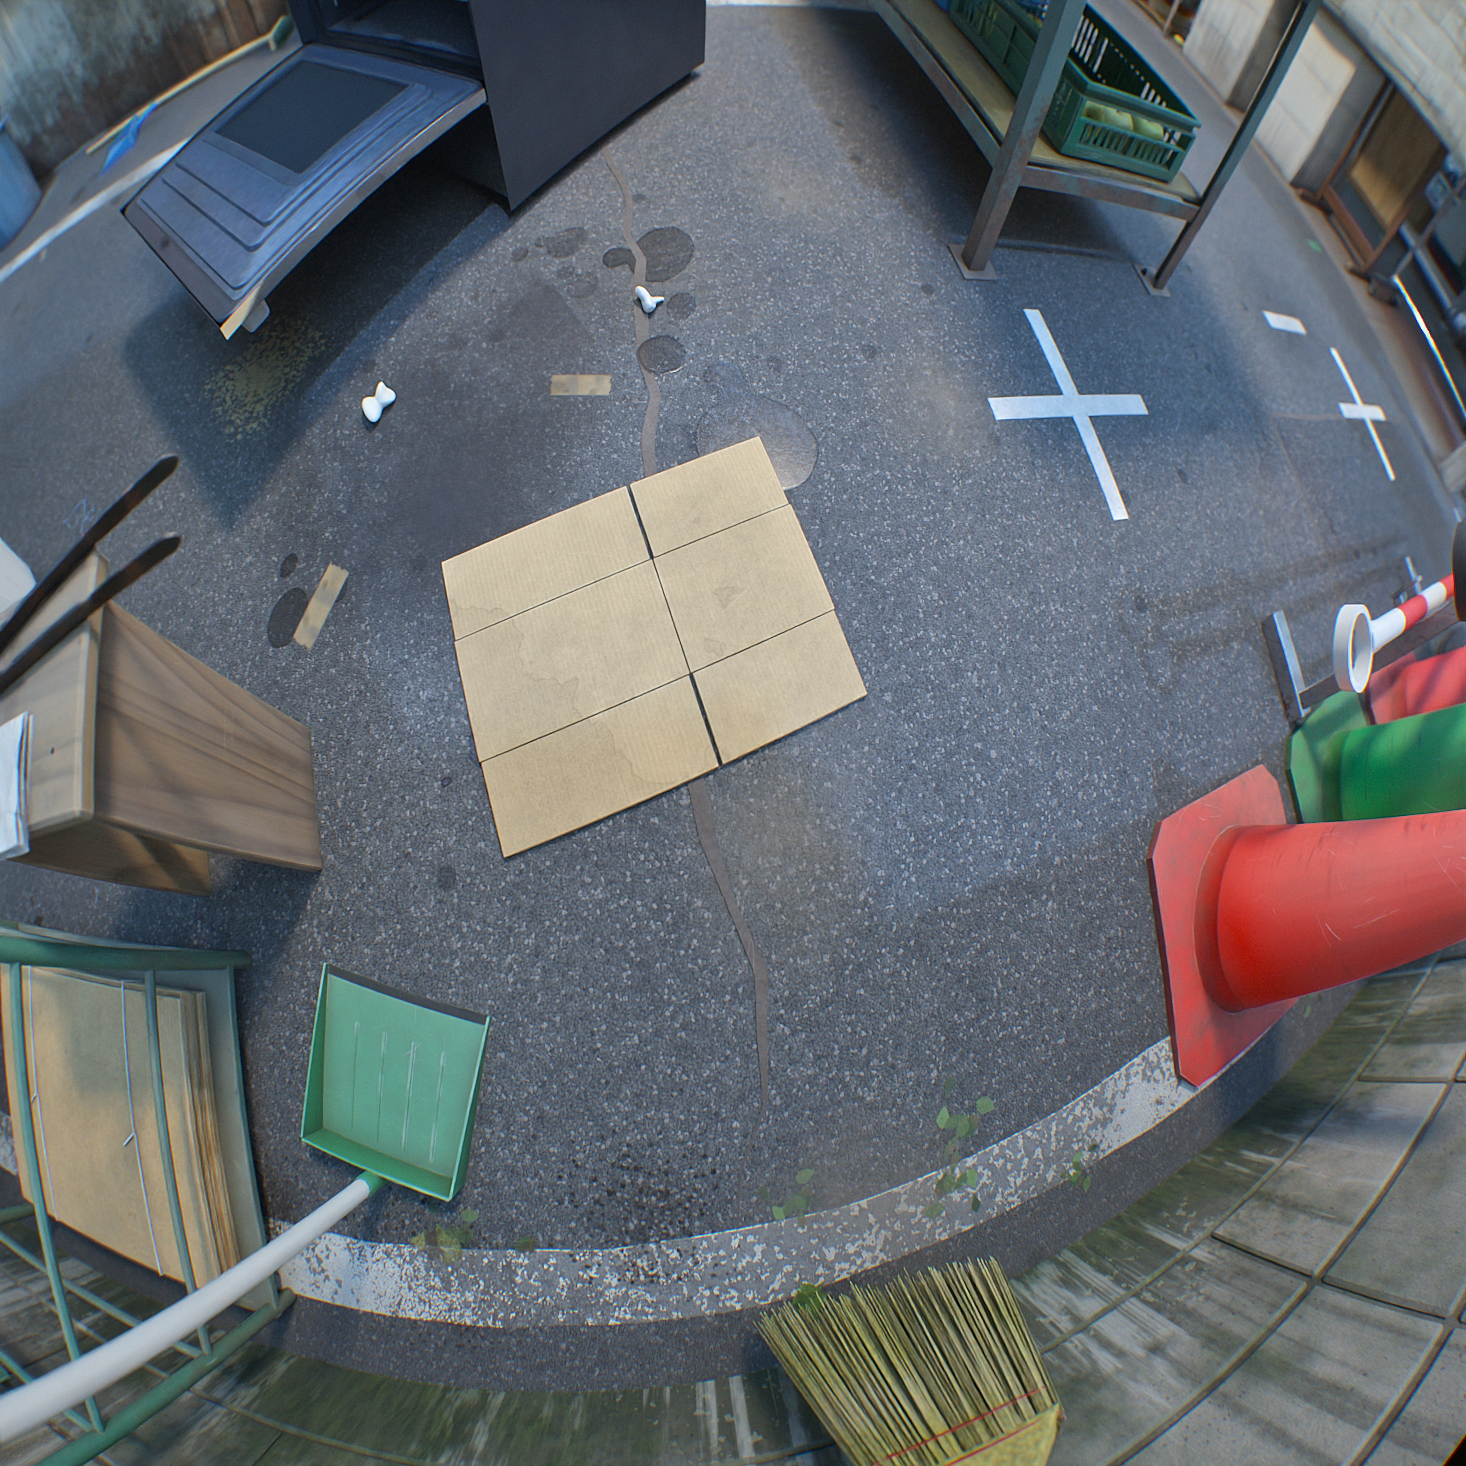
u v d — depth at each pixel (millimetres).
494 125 929
